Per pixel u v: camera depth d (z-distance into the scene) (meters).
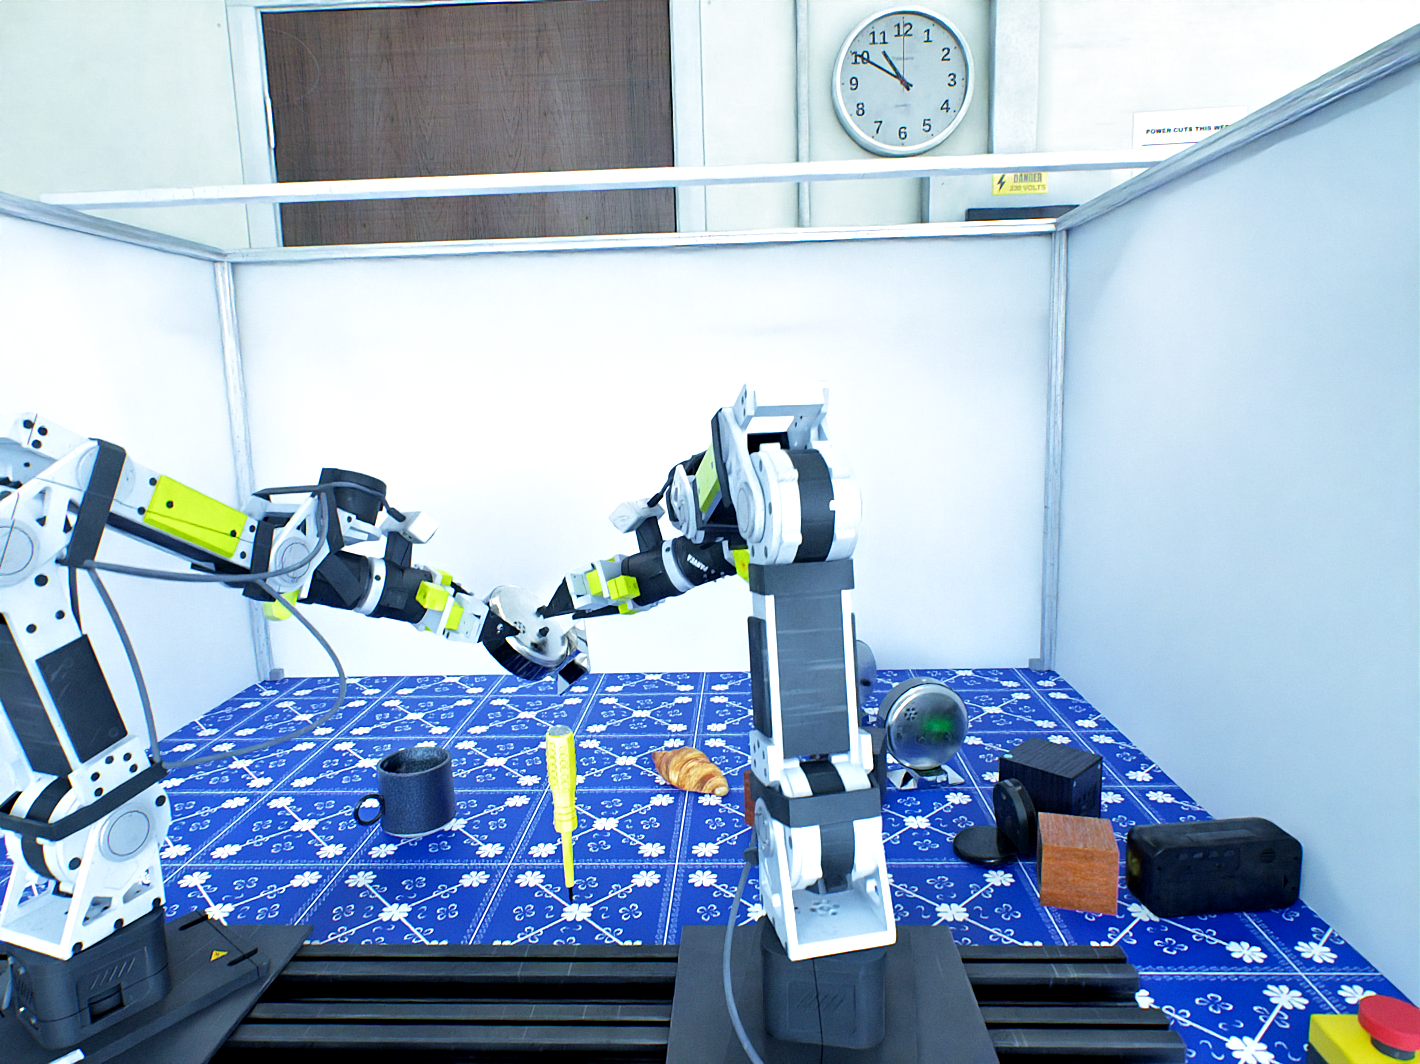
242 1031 0.676
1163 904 0.842
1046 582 1.554
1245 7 1.673
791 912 0.615
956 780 1.143
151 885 0.694
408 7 1.735
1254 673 0.948
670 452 1.569
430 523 0.917
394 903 0.913
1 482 0.613
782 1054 0.615
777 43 1.705
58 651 0.624
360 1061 0.675
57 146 1.770
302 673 1.662
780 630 0.645
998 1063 0.615
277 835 1.063
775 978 0.624
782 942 0.626
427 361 1.565
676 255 1.519
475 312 1.548
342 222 1.792
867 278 1.510
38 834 0.634
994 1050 0.627
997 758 1.220
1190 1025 0.711
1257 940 0.814
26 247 1.136
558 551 1.605
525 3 1.722
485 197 1.777
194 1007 0.689
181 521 0.706
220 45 1.733
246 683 1.608
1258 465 0.932
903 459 1.553
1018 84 1.667
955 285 1.505
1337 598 0.811
